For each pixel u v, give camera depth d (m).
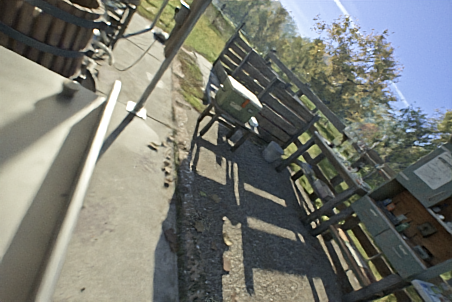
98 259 1.126
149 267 1.268
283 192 3.309
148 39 3.883
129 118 2.059
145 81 2.761
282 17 18.639
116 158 1.641
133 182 1.597
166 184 1.804
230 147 3.129
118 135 1.816
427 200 2.185
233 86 2.465
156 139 2.118
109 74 2.330
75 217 0.284
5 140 0.350
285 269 2.093
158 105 2.576
